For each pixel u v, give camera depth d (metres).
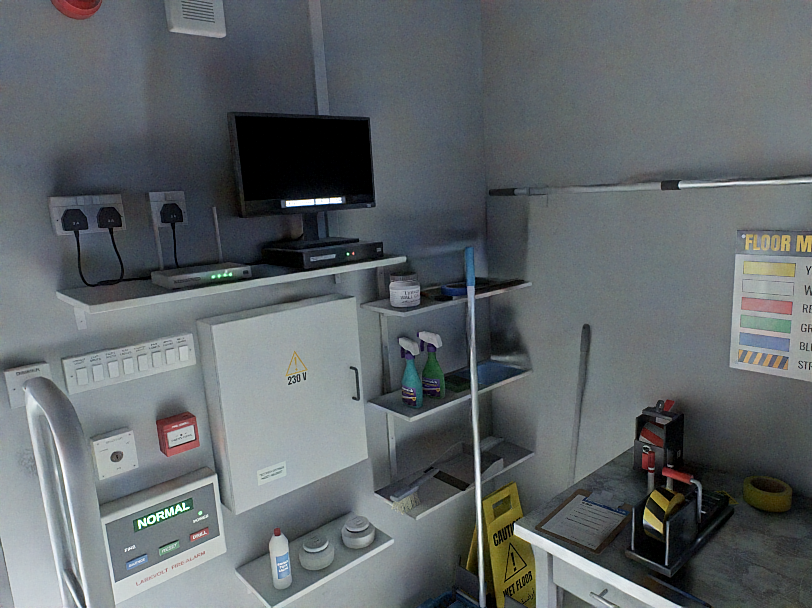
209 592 1.705
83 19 1.337
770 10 1.493
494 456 2.189
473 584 2.147
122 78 1.403
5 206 1.281
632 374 1.953
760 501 1.549
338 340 1.772
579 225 2.005
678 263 1.774
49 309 1.357
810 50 1.446
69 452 0.908
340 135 1.605
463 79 2.144
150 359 1.485
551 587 1.581
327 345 1.747
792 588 1.264
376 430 2.058
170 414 1.569
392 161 1.969
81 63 1.344
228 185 1.602
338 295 1.827
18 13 1.260
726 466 1.774
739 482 1.692
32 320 1.337
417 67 1.994
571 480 2.078
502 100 2.157
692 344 1.785
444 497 2.001
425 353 2.175
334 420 1.796
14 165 1.283
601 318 2.004
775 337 1.608
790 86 1.488
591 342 2.050
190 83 1.507
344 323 1.779
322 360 1.741
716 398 1.760
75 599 1.116
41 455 1.145
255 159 1.455
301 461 1.733
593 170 1.931
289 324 1.653
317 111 1.743
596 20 1.836
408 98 1.984
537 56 2.015
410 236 2.060
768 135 1.541
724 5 1.567
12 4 1.252
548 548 1.474
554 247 2.097
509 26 2.080
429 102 2.048
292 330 1.662
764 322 1.622
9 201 1.285
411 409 1.898
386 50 1.901
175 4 1.430
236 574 1.744
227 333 1.533
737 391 1.711
